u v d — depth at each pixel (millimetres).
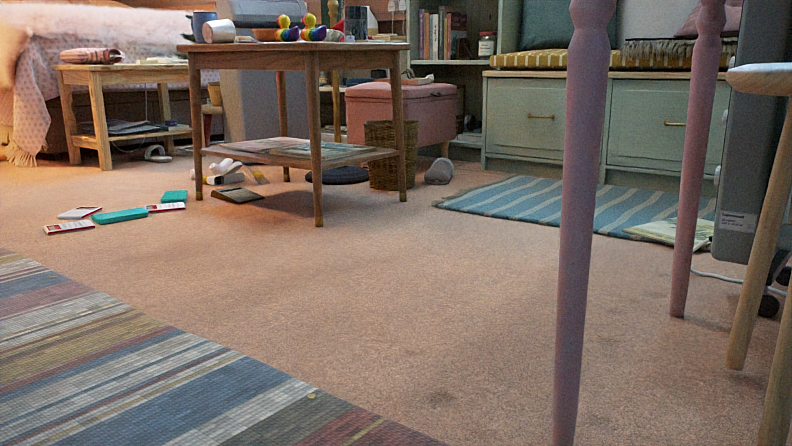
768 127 1156
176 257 1570
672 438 821
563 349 752
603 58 659
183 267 1496
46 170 2782
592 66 659
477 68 3148
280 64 1815
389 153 2052
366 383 960
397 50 2004
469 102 3218
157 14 3260
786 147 839
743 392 931
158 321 1182
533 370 996
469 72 3182
